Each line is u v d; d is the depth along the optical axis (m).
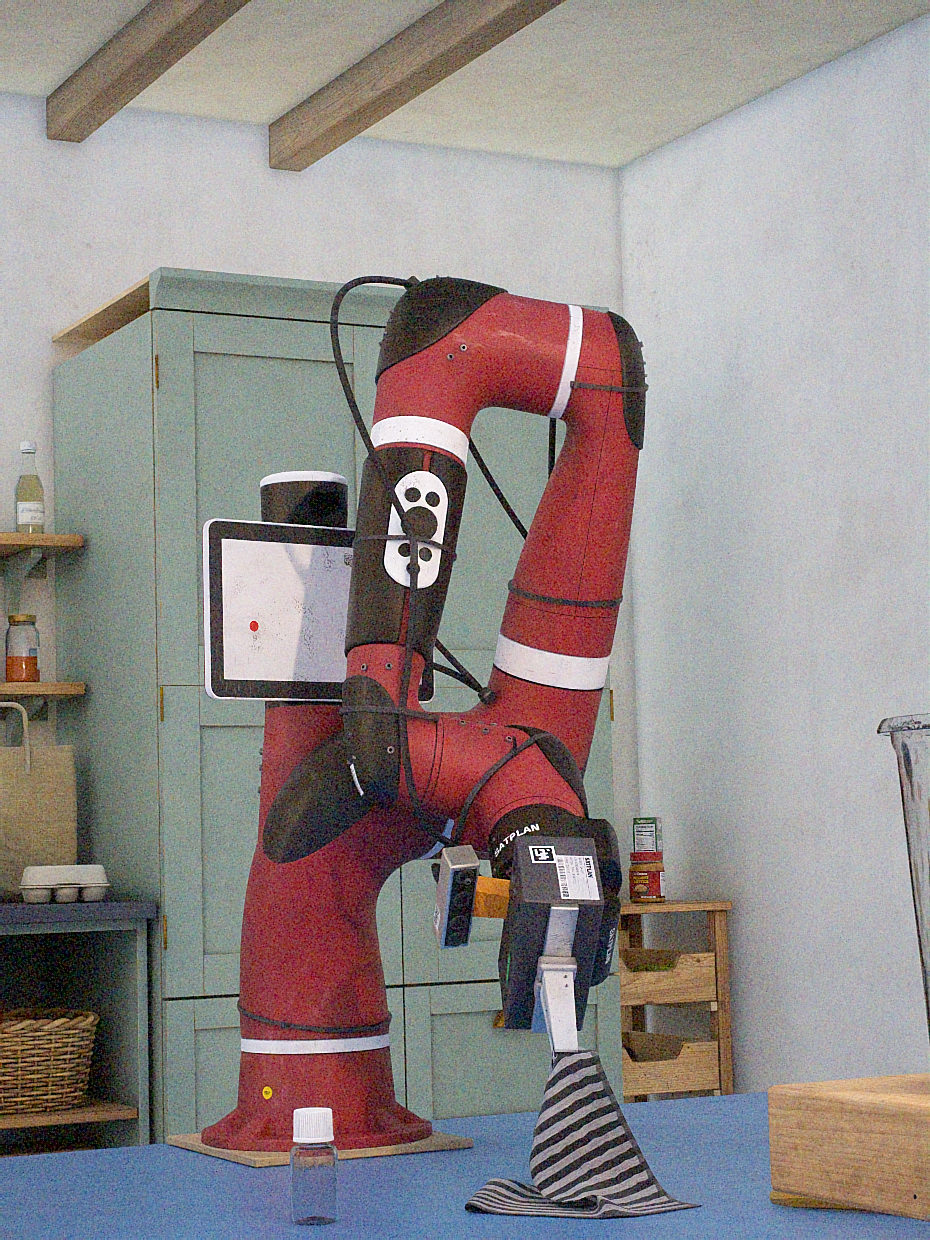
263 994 2.171
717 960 5.321
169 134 5.347
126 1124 4.565
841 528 5.051
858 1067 4.964
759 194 5.344
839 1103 0.931
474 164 5.698
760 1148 2.118
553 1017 1.854
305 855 2.137
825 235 5.122
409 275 5.590
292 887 2.145
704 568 5.511
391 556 2.083
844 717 5.029
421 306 2.168
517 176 5.750
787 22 4.864
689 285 5.591
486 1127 2.328
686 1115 2.384
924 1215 0.884
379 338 4.823
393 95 4.941
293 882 2.143
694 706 5.537
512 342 2.167
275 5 4.686
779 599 5.246
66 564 5.055
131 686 4.684
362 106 5.014
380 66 4.934
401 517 2.068
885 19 4.863
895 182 4.912
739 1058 5.348
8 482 5.103
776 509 5.262
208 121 5.394
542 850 1.918
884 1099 0.913
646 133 5.600
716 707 5.456
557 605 2.221
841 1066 5.016
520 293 5.723
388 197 5.585
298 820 2.135
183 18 4.486
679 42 4.967
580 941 1.897
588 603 2.222
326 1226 1.747
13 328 5.140
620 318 2.210
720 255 5.478
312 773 2.139
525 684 2.238
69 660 5.025
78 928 4.485
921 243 4.833
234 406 4.673
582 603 2.220
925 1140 0.884
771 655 5.268
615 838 2.016
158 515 4.575
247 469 4.673
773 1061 5.233
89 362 4.947
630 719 5.751
